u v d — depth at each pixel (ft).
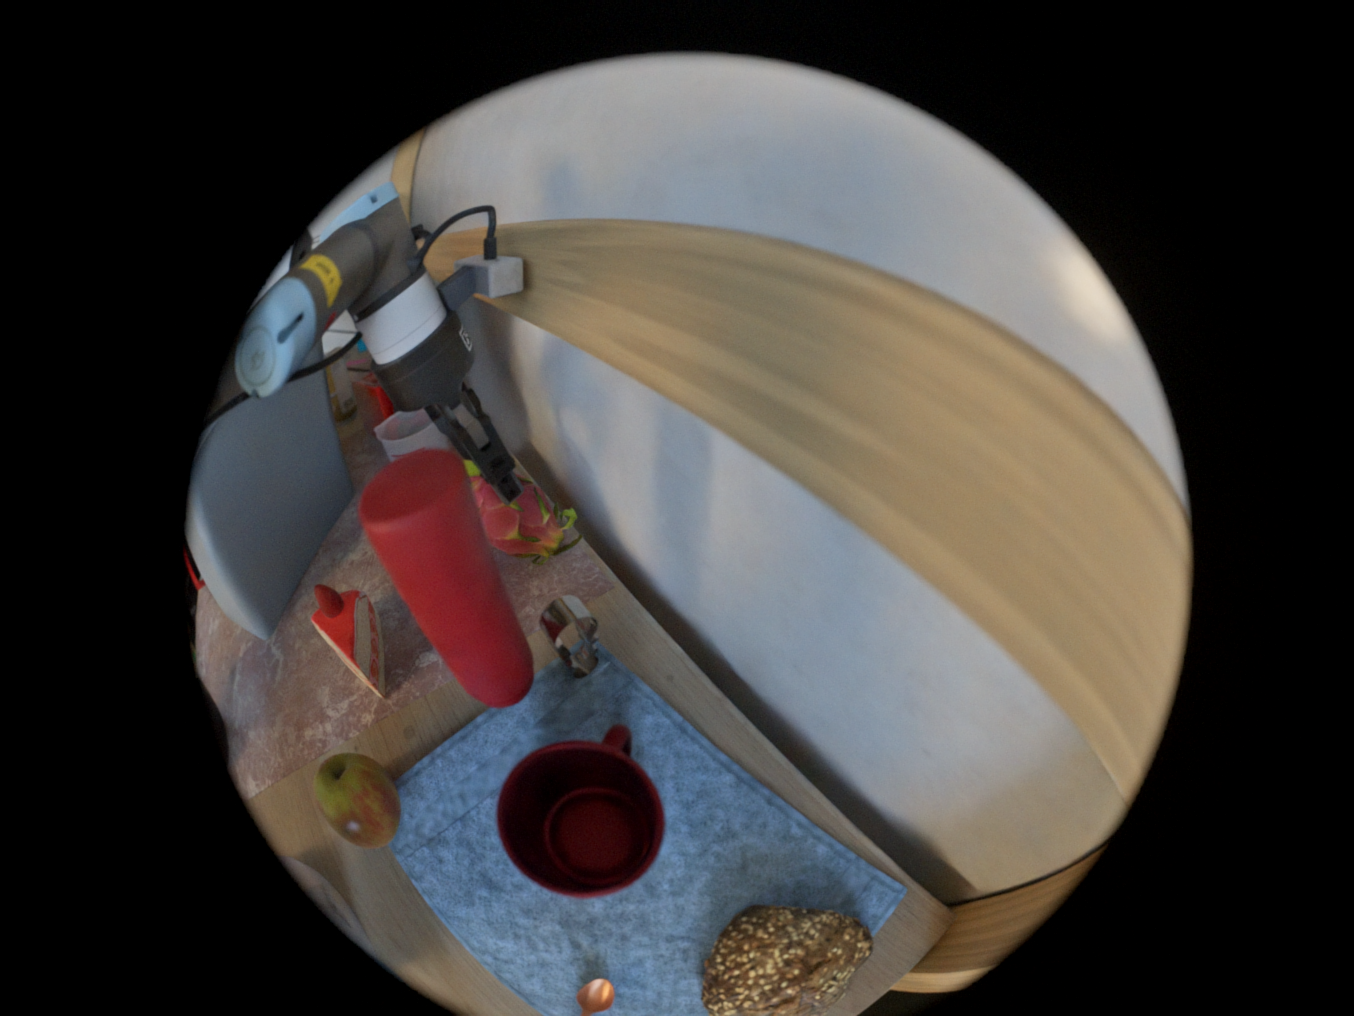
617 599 1.290
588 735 0.992
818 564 0.802
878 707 0.825
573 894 0.537
